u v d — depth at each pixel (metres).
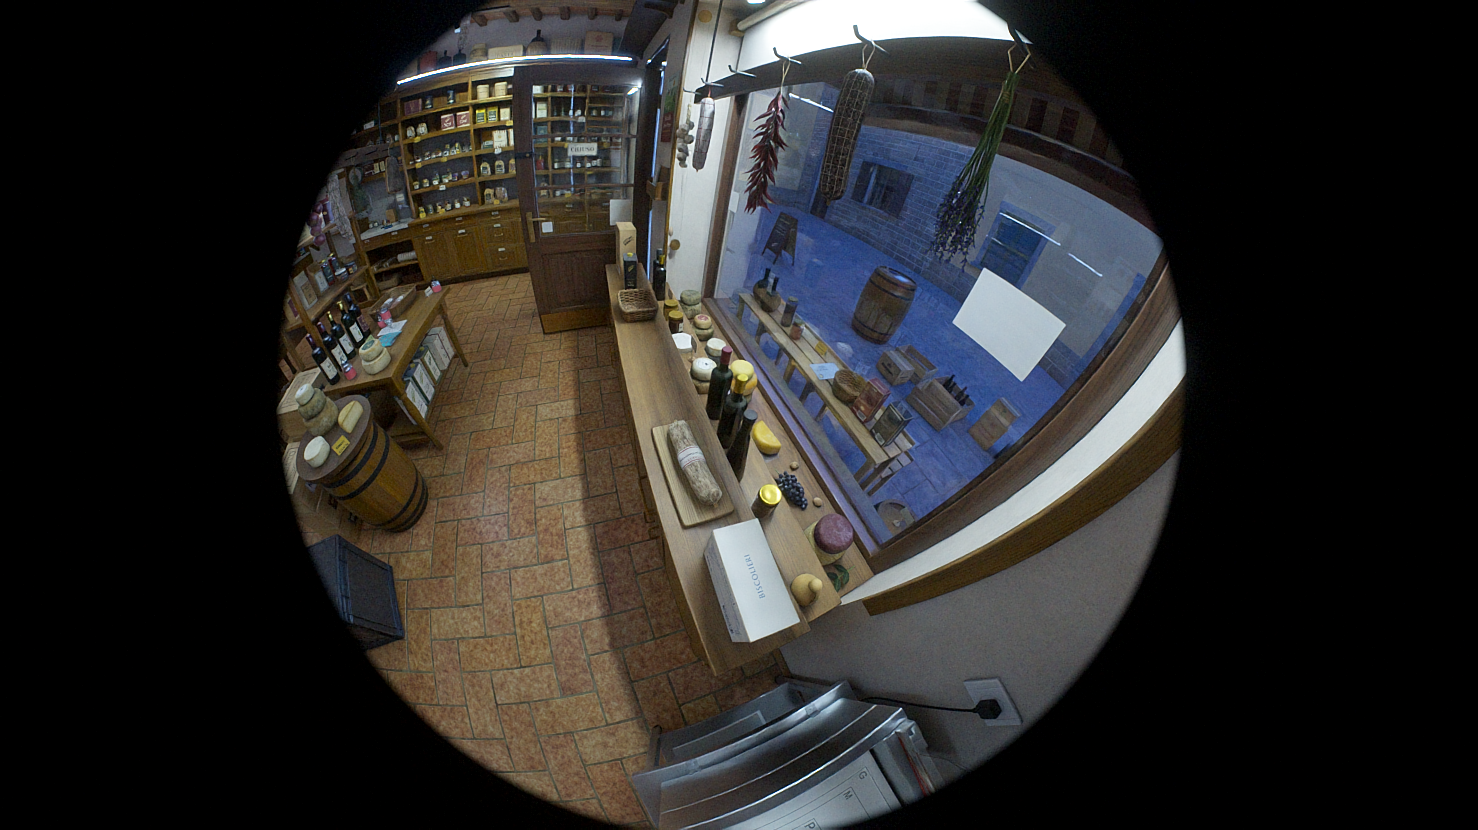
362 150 0.577
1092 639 0.141
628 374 0.972
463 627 0.805
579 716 0.705
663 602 1.149
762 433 1.158
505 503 1.297
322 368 0.688
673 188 1.458
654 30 1.364
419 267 2.599
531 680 0.755
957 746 0.268
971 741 0.246
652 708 0.800
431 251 2.386
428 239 2.282
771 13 0.683
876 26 0.423
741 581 0.435
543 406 1.818
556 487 1.444
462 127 1.828
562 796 0.410
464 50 1.326
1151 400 0.146
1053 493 0.258
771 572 0.453
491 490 1.322
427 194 2.203
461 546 1.063
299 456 0.500
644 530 1.388
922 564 0.517
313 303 0.727
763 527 0.807
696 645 0.718
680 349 1.311
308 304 0.687
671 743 0.619
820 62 0.421
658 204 1.792
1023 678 0.213
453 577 0.943
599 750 0.617
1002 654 0.260
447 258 2.544
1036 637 0.218
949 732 0.299
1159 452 0.114
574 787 0.460
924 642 0.407
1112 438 0.199
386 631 0.554
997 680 0.246
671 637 1.040
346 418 0.673
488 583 0.990
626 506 1.462
